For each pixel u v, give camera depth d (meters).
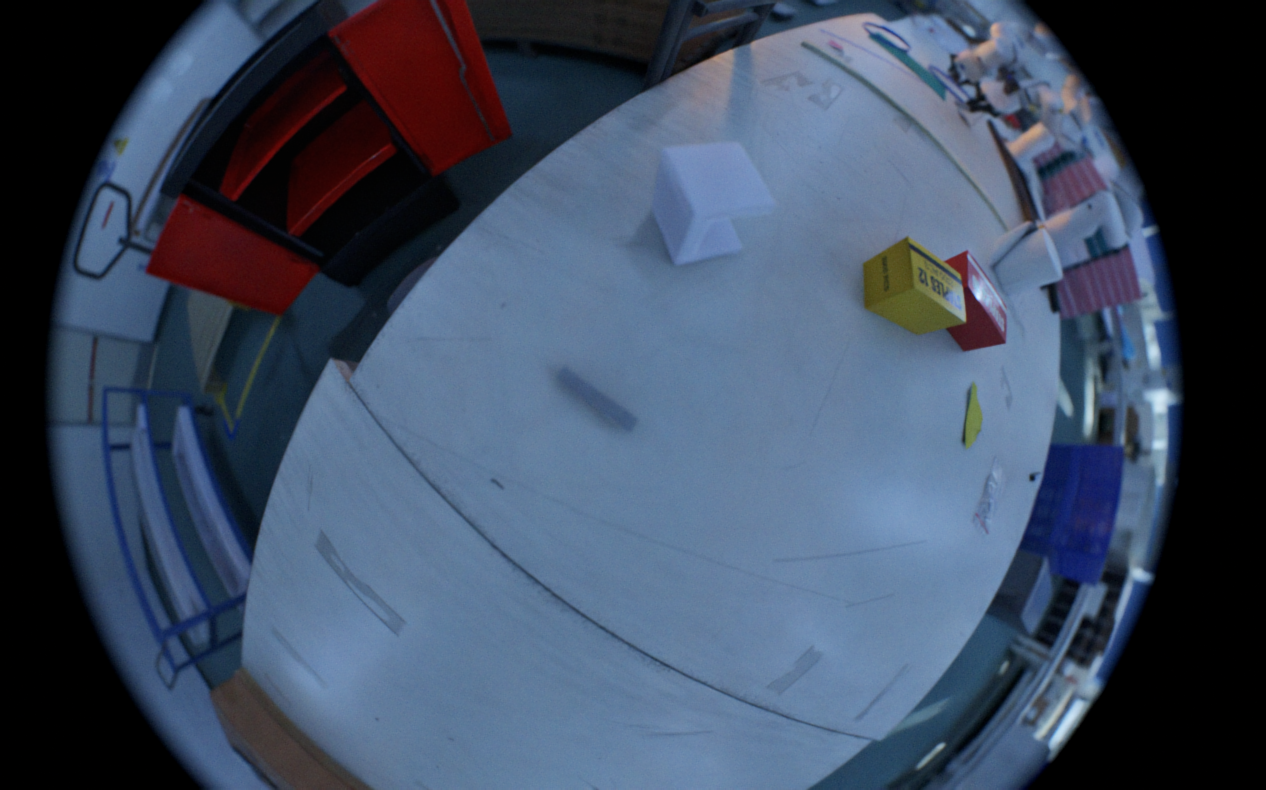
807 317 0.267
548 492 0.258
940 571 0.247
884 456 0.258
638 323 0.267
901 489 0.256
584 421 0.261
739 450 0.260
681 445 0.260
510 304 0.268
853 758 0.817
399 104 0.499
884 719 0.226
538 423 0.261
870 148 0.286
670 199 0.216
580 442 0.260
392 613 0.248
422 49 0.380
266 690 0.219
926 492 0.255
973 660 0.841
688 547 0.254
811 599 0.249
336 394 0.263
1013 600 0.345
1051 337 0.271
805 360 0.265
